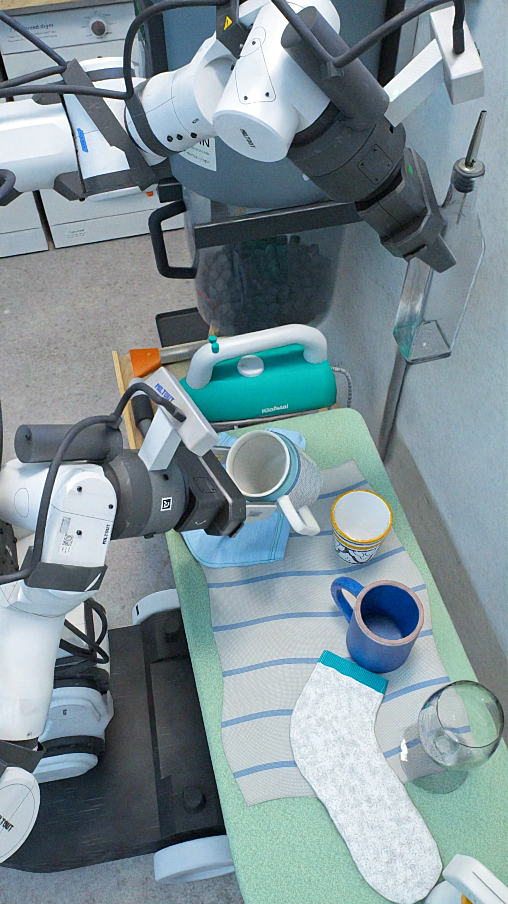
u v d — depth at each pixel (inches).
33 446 24.83
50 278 105.19
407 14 19.52
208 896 59.83
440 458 46.97
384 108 22.64
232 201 41.53
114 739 60.83
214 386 43.95
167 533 40.53
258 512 31.91
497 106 32.39
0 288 104.07
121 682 63.65
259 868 30.77
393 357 51.64
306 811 32.04
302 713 34.18
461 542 46.39
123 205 105.17
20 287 104.14
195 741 59.82
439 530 49.71
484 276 36.60
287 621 37.24
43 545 23.94
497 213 34.20
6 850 23.26
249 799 32.32
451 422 44.15
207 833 57.58
